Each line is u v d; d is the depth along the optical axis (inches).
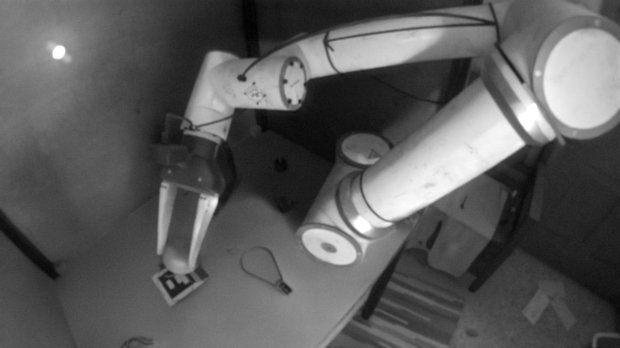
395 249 25.52
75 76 18.12
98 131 22.15
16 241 16.86
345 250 17.86
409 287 52.73
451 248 47.14
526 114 8.19
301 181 32.33
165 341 18.89
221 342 19.33
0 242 14.27
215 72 16.58
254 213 29.10
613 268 37.72
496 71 8.81
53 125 18.10
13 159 15.68
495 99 9.16
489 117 9.63
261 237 26.95
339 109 28.86
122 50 20.65
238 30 29.50
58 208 21.01
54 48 15.45
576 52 5.85
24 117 15.49
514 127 8.98
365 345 44.74
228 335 19.81
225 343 19.29
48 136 18.03
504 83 8.51
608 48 5.08
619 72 5.23
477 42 12.46
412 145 13.01
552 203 45.70
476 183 49.39
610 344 22.32
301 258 25.23
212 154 17.31
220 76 16.35
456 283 52.62
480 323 45.22
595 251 40.72
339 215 16.64
